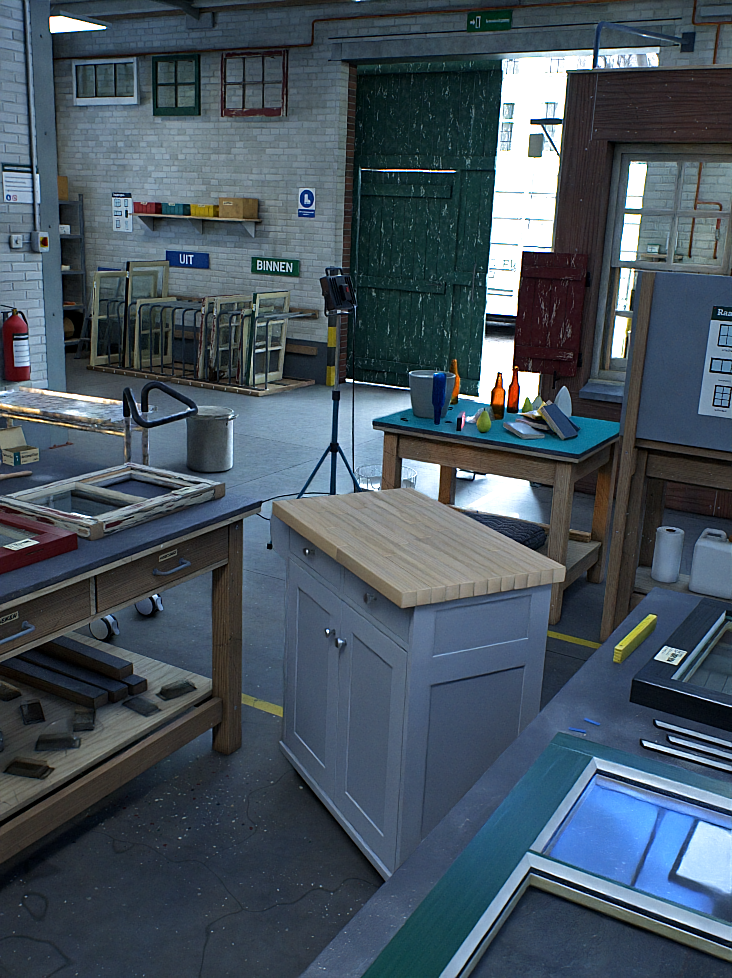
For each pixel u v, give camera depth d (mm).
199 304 10446
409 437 4577
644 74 5776
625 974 1190
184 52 10096
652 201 8109
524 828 1383
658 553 4327
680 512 6195
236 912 2513
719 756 1682
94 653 3238
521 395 10066
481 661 2434
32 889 2564
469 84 9071
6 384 6678
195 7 9832
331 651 2737
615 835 1396
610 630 4201
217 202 10360
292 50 9514
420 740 2410
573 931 1258
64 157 11327
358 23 9102
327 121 9490
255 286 10346
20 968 2300
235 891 2590
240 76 9881
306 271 9980
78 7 10537
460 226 9418
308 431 8004
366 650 2551
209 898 2559
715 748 1693
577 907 1303
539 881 1292
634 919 1229
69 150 11263
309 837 2826
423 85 9310
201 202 10465
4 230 6445
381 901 1298
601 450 4594
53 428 7099
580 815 1505
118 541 2628
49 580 2356
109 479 3117
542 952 1220
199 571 2927
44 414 3885
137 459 6899
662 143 5994
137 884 2600
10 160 6389
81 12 10515
